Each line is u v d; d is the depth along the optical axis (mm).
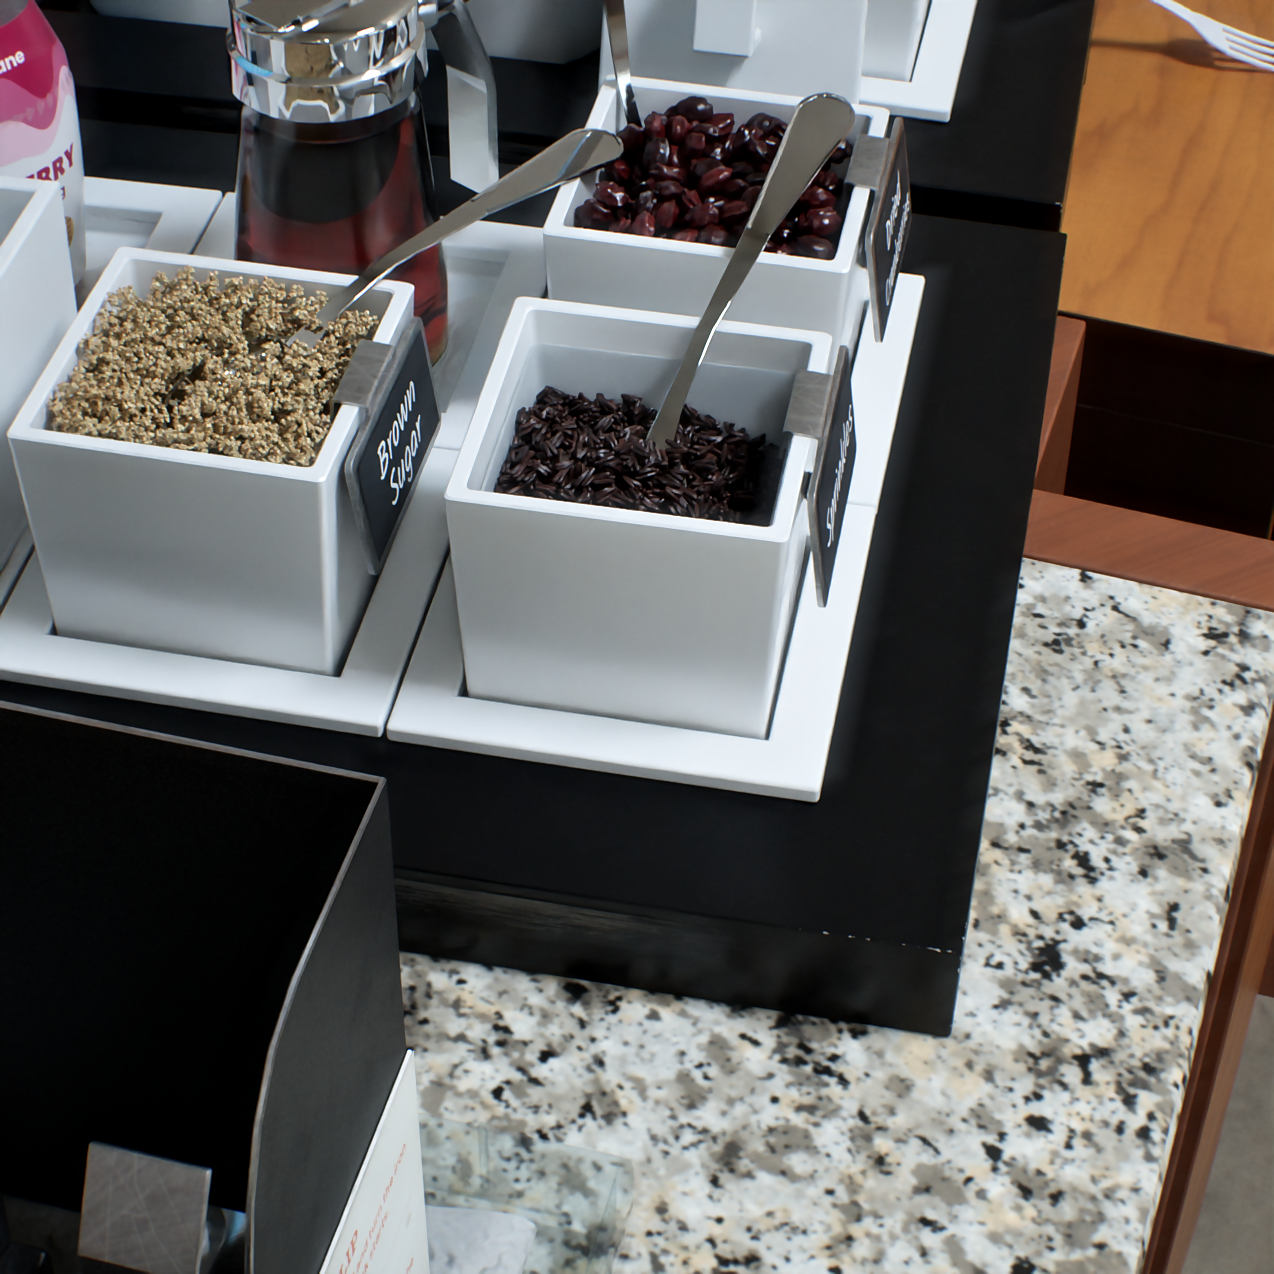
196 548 788
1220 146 1092
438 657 817
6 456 831
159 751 586
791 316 847
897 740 802
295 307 820
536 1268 712
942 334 941
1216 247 1041
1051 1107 750
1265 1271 1791
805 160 842
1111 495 1057
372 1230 624
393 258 822
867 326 934
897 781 790
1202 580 905
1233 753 848
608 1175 734
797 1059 762
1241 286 1023
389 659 816
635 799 784
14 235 819
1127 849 819
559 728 796
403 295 821
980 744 801
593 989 780
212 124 1054
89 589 810
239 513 775
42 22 902
